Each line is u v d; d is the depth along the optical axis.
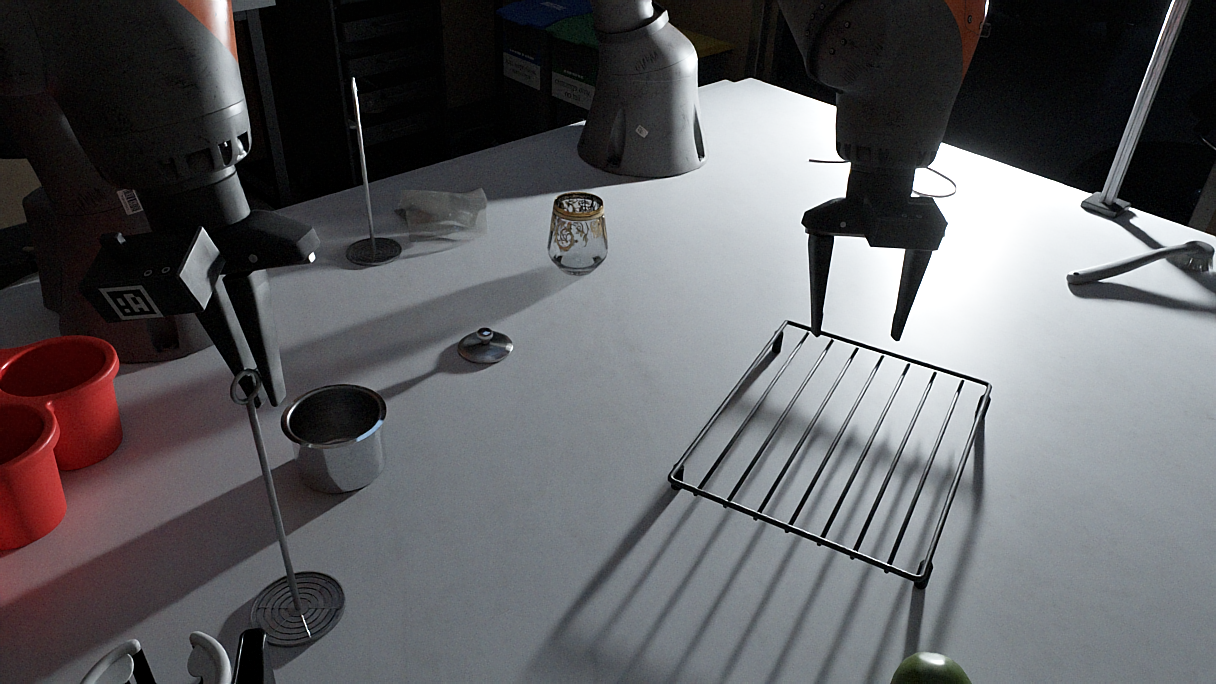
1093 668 0.771
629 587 0.825
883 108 0.833
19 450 0.871
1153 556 0.880
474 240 1.361
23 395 0.922
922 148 0.847
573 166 1.601
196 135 0.554
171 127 0.544
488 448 0.975
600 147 1.583
